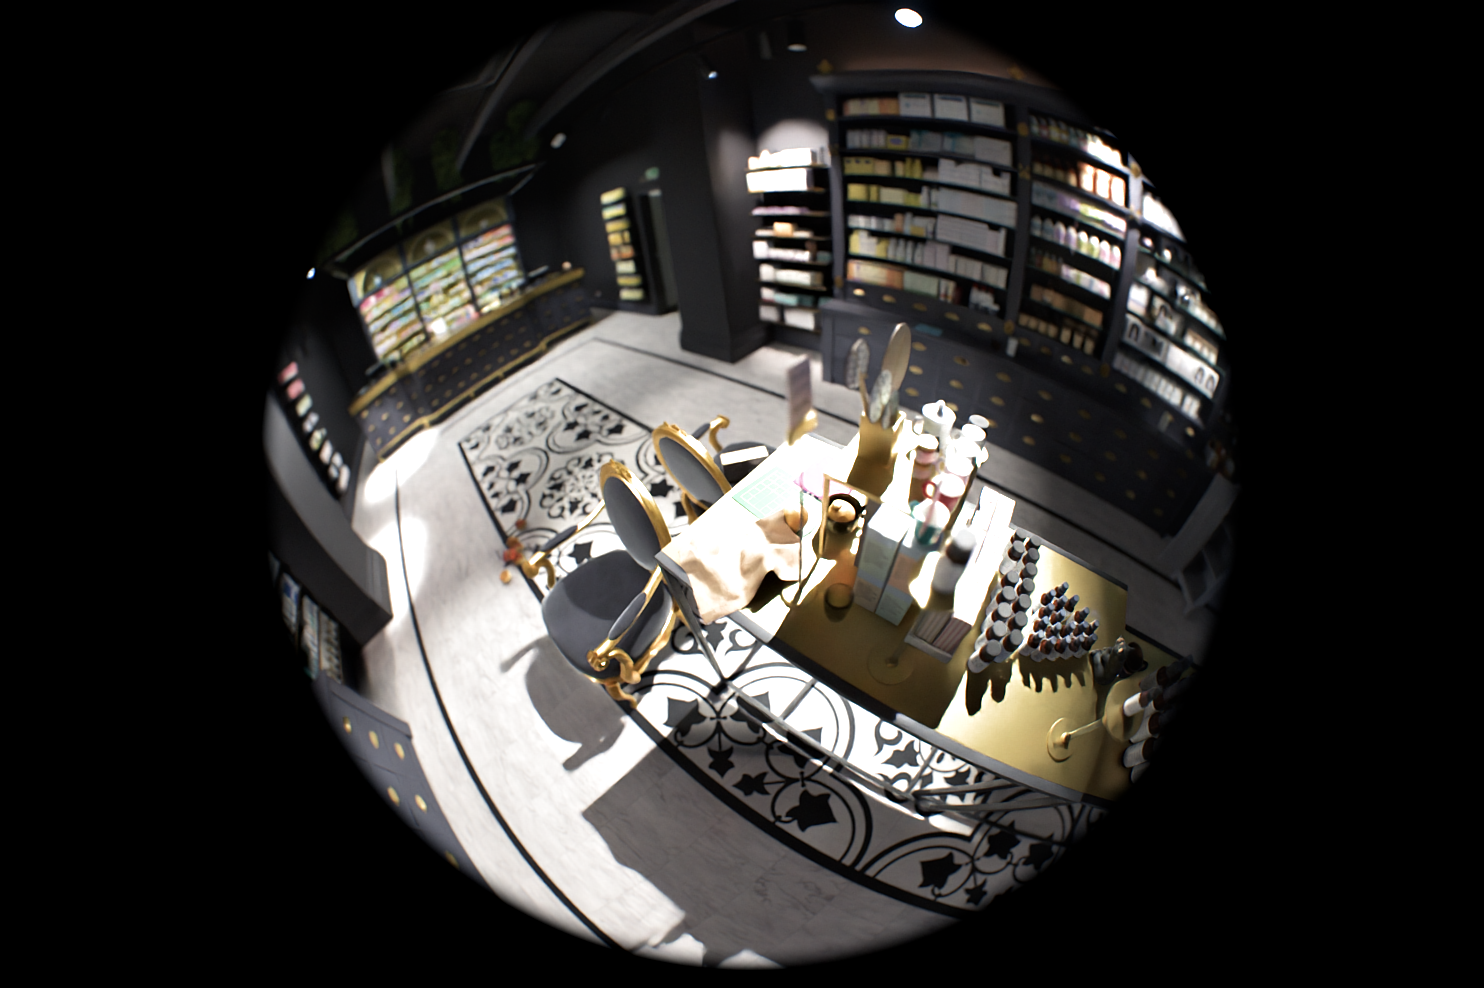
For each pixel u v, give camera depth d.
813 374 3.709
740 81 2.192
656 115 2.429
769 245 3.354
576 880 0.755
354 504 2.907
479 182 2.762
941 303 2.521
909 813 1.008
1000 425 2.541
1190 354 1.128
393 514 2.705
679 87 2.070
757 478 1.102
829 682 0.652
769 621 0.770
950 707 0.564
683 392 3.657
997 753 0.459
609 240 5.259
